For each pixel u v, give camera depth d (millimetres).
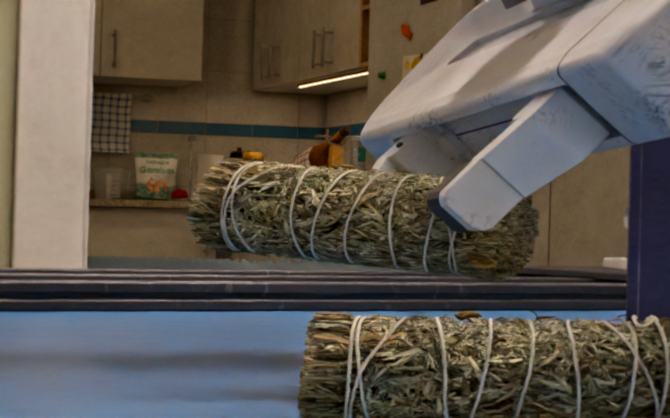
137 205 5927
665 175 816
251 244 506
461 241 471
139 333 761
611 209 3592
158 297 953
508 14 560
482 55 543
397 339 400
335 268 2543
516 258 489
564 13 516
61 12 1631
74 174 1635
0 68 1620
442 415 399
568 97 450
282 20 6403
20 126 1615
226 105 6701
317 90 6638
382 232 483
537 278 1177
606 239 3608
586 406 400
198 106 6657
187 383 529
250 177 505
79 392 494
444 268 498
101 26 6183
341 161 6318
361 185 490
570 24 478
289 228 496
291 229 495
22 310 920
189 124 6643
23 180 1616
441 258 477
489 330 405
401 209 481
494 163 451
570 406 398
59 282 928
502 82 478
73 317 876
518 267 492
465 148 545
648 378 398
